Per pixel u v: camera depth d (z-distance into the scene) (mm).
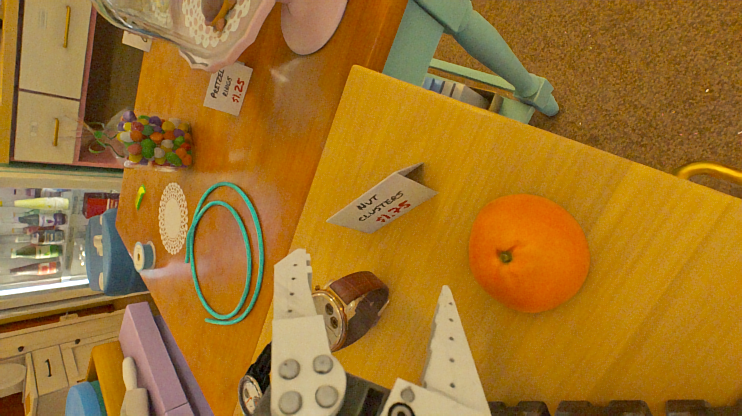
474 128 219
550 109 836
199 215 540
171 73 626
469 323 220
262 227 438
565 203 186
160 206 654
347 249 288
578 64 877
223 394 496
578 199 182
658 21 778
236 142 480
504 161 207
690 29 744
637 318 166
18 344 2307
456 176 226
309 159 381
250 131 457
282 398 93
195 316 556
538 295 155
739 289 144
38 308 1684
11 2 1233
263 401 100
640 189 166
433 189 237
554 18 914
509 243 155
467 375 118
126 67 2021
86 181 1590
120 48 1962
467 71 853
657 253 161
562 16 902
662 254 160
